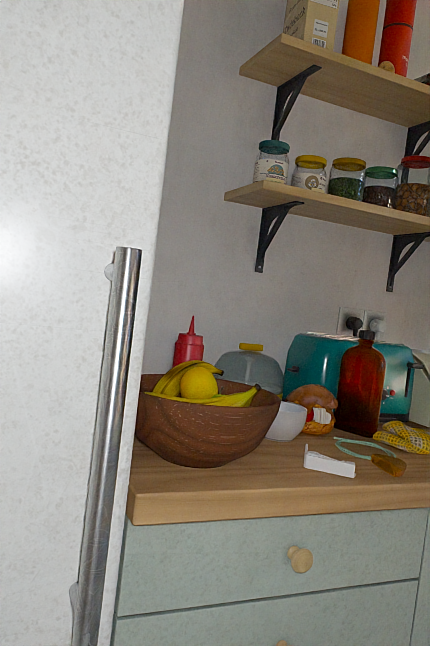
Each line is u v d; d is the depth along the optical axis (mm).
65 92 454
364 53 1242
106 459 435
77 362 479
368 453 947
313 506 732
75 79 456
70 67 454
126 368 437
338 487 747
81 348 479
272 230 1277
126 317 431
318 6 1146
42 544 481
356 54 1242
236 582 724
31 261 456
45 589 486
